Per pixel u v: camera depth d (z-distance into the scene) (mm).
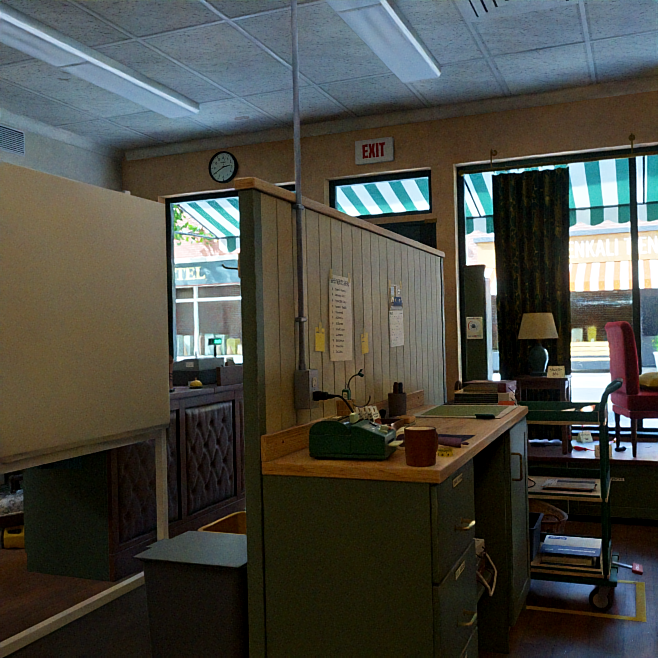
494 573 2888
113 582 3841
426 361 3650
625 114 5432
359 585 1908
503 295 5645
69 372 2828
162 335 3392
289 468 1975
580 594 3501
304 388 2204
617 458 4702
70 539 3946
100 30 4287
